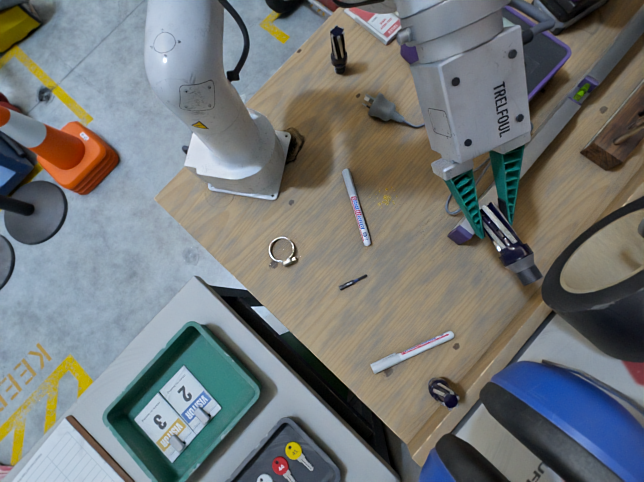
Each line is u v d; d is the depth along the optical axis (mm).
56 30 1827
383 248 561
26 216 1643
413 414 513
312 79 627
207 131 422
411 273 550
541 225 544
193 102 361
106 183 1639
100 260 1572
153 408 523
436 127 302
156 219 1582
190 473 471
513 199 342
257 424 512
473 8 226
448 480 182
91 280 1559
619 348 216
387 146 591
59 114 1732
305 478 489
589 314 212
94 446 525
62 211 1614
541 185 555
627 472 149
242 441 510
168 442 512
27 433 1464
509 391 194
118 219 1600
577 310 218
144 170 1632
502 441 310
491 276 538
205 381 526
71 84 1757
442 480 185
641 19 531
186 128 1651
